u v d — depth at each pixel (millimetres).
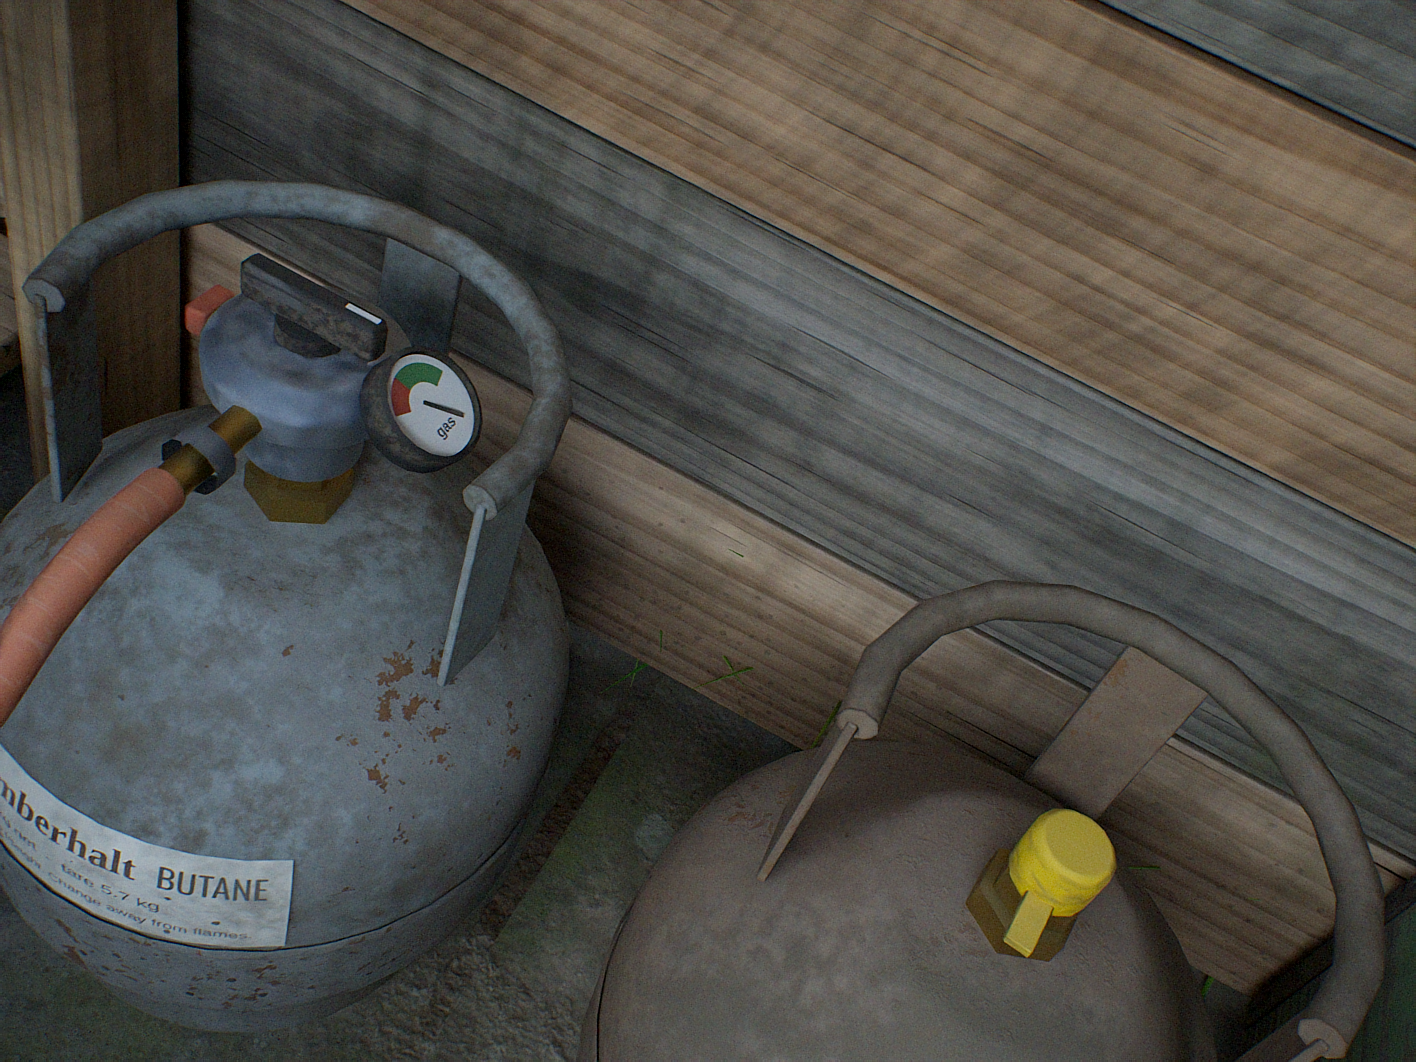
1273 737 482
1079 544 643
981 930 484
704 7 557
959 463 642
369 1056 662
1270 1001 739
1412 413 541
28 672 410
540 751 580
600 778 795
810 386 650
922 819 512
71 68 604
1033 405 608
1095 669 684
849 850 506
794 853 517
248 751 499
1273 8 479
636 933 538
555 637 594
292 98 672
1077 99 520
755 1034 482
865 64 544
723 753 827
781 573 730
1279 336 543
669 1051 495
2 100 629
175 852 500
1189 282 544
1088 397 595
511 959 711
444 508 554
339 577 511
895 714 759
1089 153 530
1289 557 603
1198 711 674
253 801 500
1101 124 522
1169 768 703
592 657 847
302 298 460
